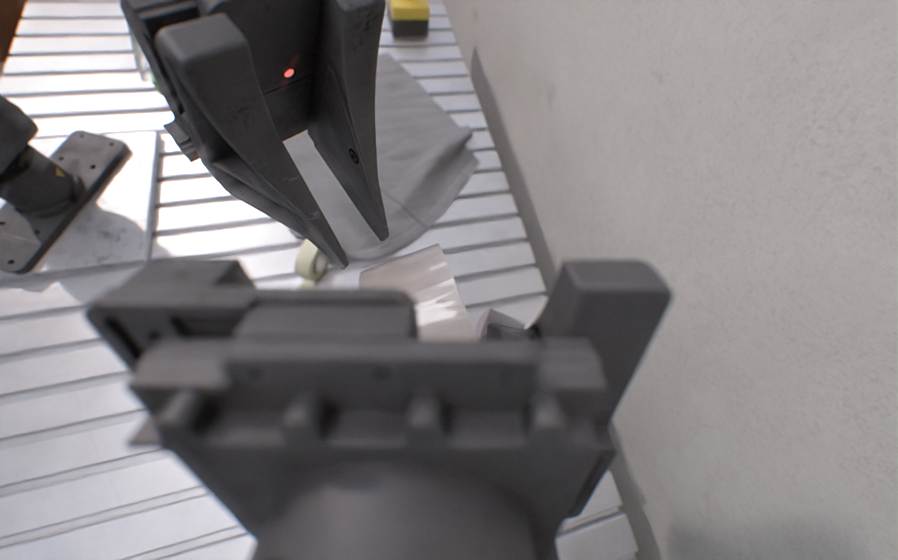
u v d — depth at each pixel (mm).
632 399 437
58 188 402
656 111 345
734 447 311
